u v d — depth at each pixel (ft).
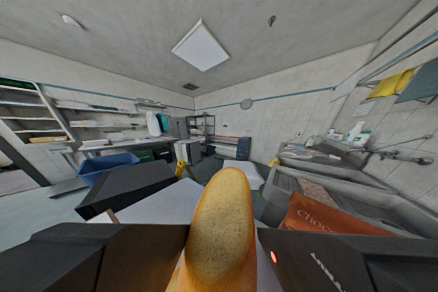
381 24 2.909
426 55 1.856
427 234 1.123
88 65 4.909
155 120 6.626
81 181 5.006
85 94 5.072
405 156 1.656
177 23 2.909
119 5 2.480
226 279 0.168
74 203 3.856
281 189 1.612
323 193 1.757
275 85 5.669
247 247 0.202
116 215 0.737
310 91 4.866
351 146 2.418
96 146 4.829
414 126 1.672
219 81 6.684
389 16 2.697
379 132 2.257
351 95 3.977
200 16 2.720
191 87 7.730
